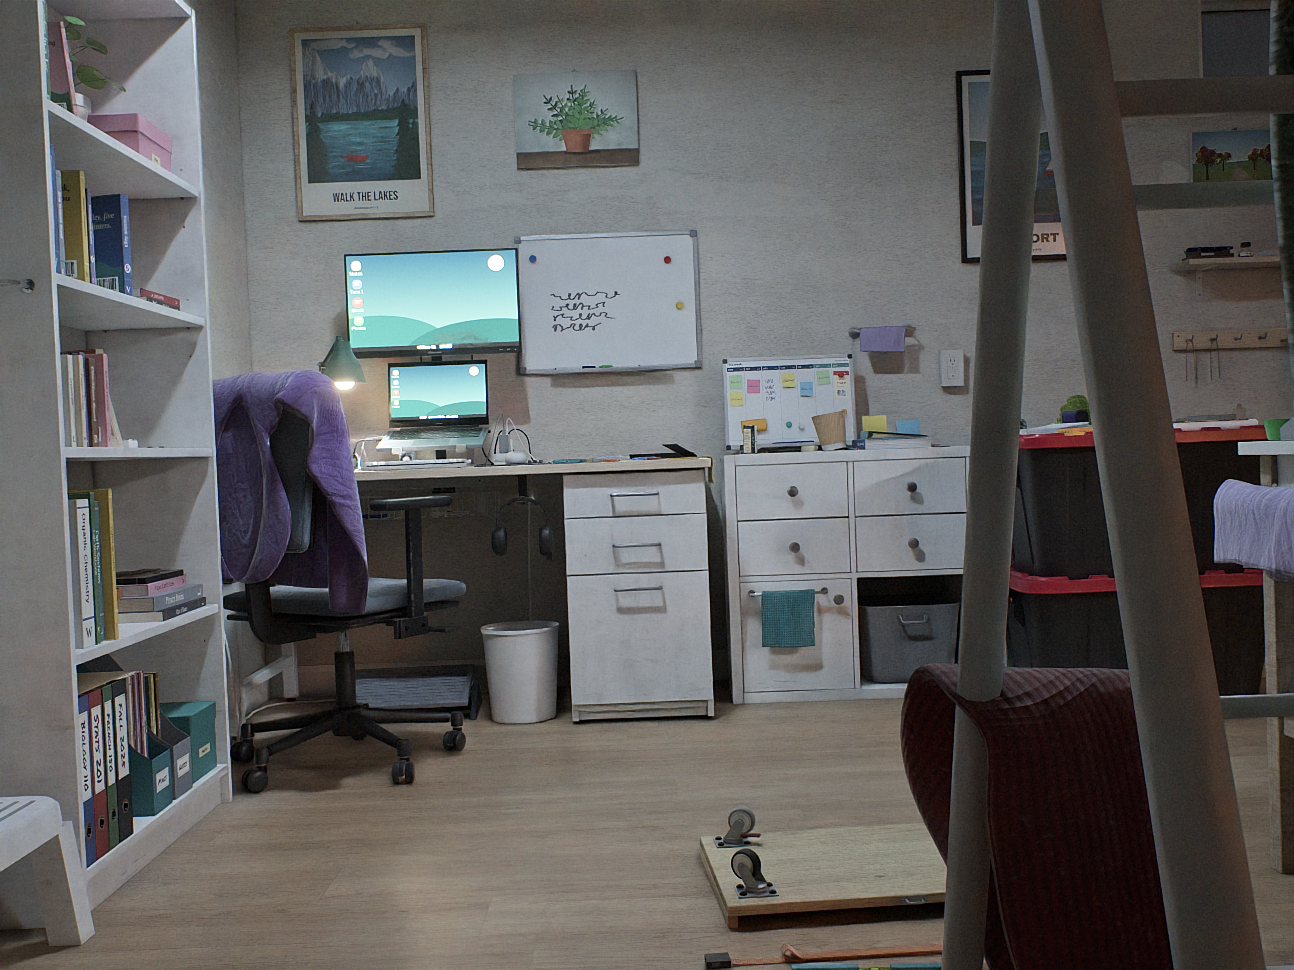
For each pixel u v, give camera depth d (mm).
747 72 4275
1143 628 242
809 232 4289
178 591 2791
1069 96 275
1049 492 3397
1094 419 259
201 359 2956
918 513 3874
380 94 4259
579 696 3659
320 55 4253
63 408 2315
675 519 3648
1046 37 282
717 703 3920
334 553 3003
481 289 4051
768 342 4298
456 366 4099
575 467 3615
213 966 2002
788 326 4297
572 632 3655
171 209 2947
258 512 3011
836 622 3889
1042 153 4277
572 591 3652
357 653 4317
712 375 4300
